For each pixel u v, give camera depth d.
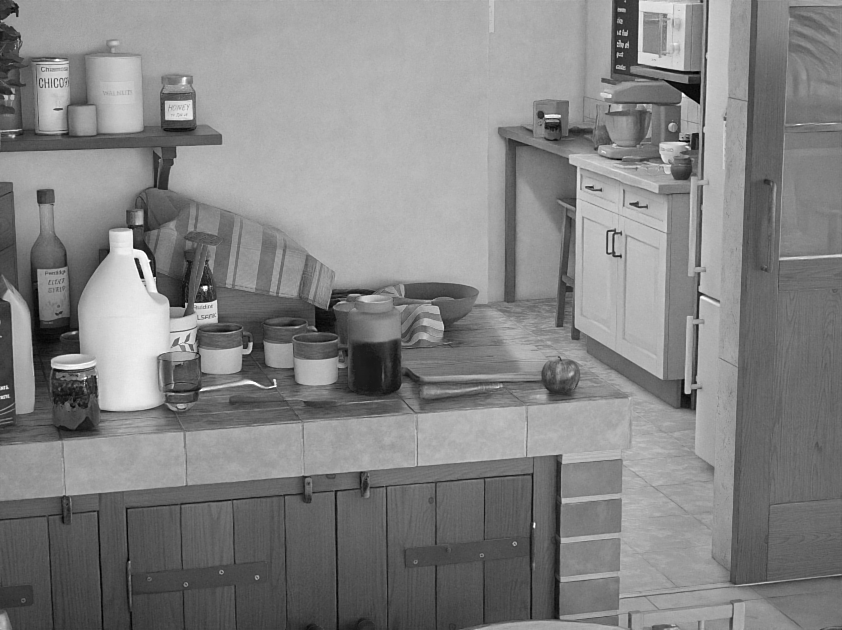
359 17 3.697
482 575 3.136
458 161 3.820
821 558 5.032
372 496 3.048
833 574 5.054
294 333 3.299
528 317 8.563
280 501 3.005
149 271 3.047
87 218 3.630
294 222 3.749
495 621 3.162
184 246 3.407
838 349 4.922
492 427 3.034
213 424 2.928
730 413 5.037
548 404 3.054
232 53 3.641
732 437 5.033
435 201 3.824
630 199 7.079
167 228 3.374
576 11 8.748
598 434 3.091
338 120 3.730
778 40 4.668
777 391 4.897
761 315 4.822
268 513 3.004
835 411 4.960
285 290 3.444
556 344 7.989
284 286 3.443
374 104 3.744
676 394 6.872
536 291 8.996
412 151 3.787
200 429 2.903
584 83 8.835
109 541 2.938
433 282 3.769
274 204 3.730
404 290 3.706
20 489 2.834
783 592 4.944
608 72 8.509
